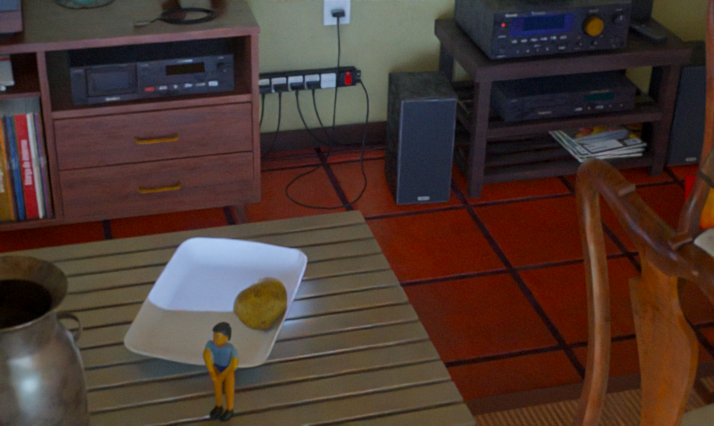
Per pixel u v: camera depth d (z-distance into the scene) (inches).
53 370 52.54
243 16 123.44
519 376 112.27
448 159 137.14
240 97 125.15
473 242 133.14
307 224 80.69
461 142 148.38
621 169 149.31
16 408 51.74
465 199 141.91
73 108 121.18
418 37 148.99
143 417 62.92
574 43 134.81
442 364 67.56
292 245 78.30
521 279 127.06
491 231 135.33
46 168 124.09
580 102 139.56
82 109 121.07
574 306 122.64
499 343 116.74
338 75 147.24
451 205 140.29
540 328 119.11
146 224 134.75
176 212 137.26
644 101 145.38
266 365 67.52
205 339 68.53
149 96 122.56
